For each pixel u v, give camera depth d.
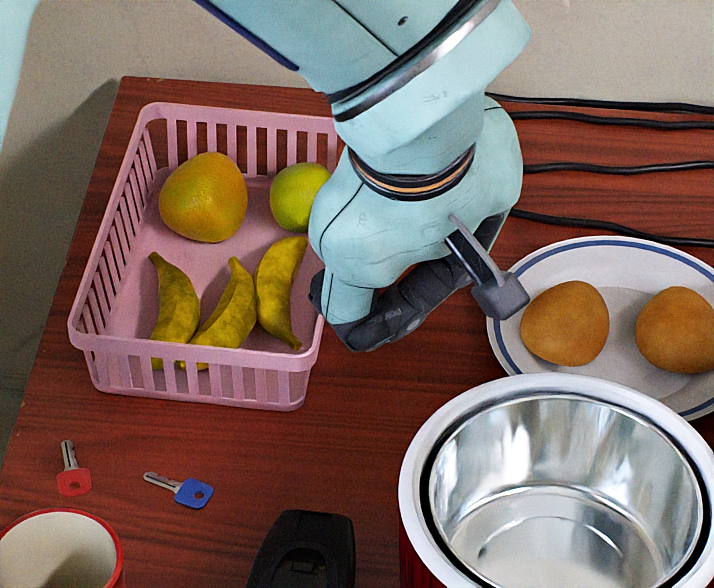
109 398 1.269
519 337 1.298
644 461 1.112
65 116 1.612
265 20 0.587
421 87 0.689
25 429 1.247
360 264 0.841
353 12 0.601
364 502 1.204
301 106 1.517
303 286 1.352
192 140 1.418
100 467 1.223
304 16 0.585
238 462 1.228
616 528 1.141
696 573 1.007
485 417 1.104
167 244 1.384
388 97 0.694
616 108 1.531
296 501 1.204
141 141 1.389
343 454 1.235
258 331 1.316
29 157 1.650
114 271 1.319
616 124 1.501
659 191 1.443
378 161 0.763
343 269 0.847
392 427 1.253
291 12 0.578
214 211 1.347
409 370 1.294
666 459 1.092
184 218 1.351
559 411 1.119
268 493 1.208
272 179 1.431
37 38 1.553
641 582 1.110
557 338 1.271
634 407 1.107
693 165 1.459
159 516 1.193
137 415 1.258
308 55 0.628
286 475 1.220
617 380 1.286
